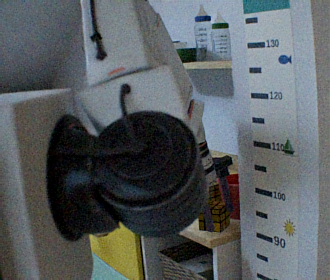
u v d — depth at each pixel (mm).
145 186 433
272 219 963
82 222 465
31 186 412
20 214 400
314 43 793
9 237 407
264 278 1012
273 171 938
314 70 803
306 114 839
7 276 417
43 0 2345
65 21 2602
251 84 950
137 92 496
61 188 451
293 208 905
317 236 860
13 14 2354
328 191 858
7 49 2636
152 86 497
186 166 441
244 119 990
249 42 932
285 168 907
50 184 450
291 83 856
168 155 437
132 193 434
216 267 1090
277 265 969
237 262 1118
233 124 1656
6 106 383
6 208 402
